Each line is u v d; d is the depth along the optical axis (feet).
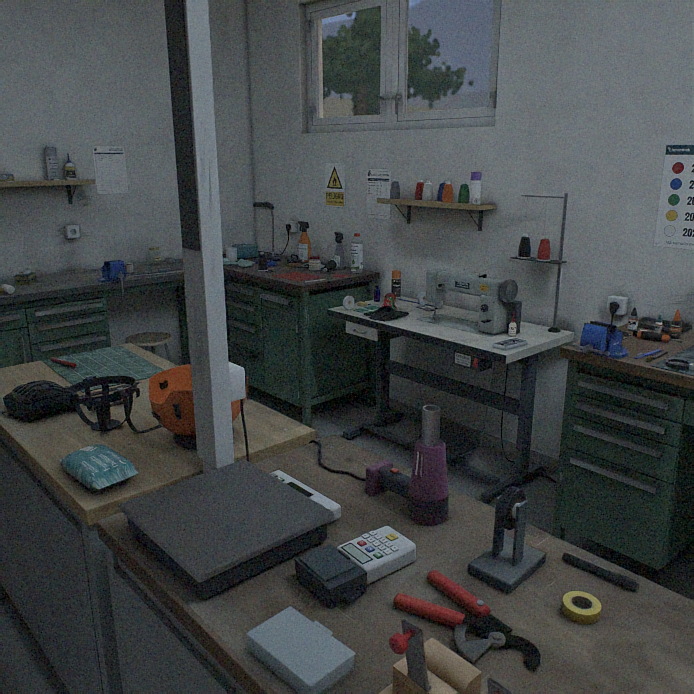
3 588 8.129
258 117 15.713
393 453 12.107
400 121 12.816
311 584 3.751
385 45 12.614
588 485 8.429
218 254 4.651
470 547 4.200
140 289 13.142
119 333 14.858
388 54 12.593
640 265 9.558
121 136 13.971
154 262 14.891
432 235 12.382
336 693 3.067
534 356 10.344
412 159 12.391
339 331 13.388
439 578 3.780
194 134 4.345
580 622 3.512
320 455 5.421
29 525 6.067
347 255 14.280
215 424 4.937
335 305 13.165
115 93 13.704
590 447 8.302
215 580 3.688
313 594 3.756
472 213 11.601
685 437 7.571
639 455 7.832
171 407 5.323
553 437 11.236
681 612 3.601
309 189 14.811
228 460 5.089
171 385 5.846
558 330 10.490
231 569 3.750
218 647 3.381
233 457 5.116
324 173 14.328
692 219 8.904
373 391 14.259
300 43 14.170
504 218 11.129
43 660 7.174
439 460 4.346
